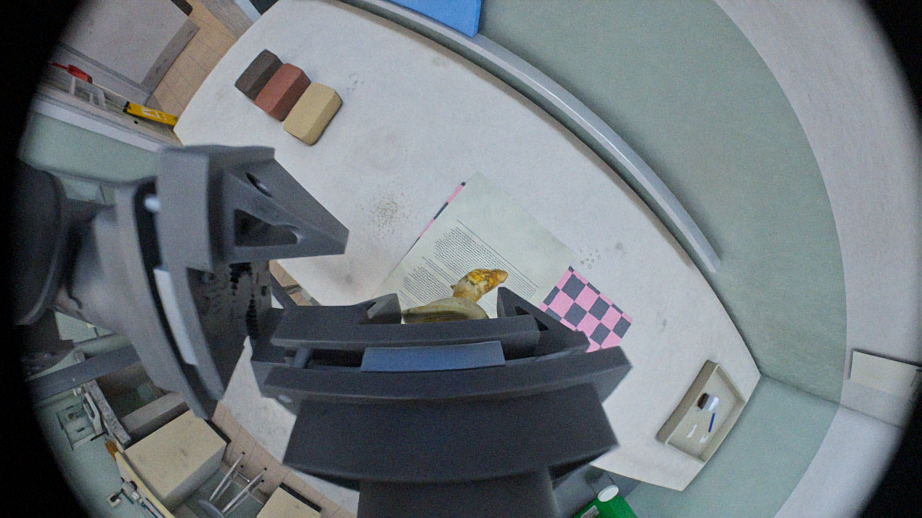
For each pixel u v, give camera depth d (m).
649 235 0.463
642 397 0.468
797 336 0.287
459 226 0.425
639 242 0.460
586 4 0.200
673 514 0.465
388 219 0.419
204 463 0.801
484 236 0.429
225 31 1.122
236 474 1.053
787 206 0.186
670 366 0.474
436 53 0.423
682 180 0.340
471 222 0.427
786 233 0.211
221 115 0.377
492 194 0.431
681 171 0.326
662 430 0.467
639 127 0.324
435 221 0.422
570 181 0.446
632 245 0.459
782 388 0.425
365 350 0.062
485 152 0.432
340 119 0.408
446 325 0.068
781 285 0.273
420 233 0.424
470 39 0.341
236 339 0.069
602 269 0.452
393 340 0.063
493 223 0.430
